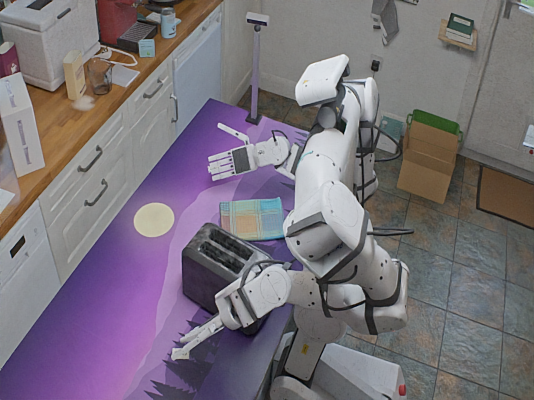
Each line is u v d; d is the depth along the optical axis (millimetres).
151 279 1637
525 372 2414
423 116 3496
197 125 2189
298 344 1605
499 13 3032
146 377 1407
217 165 1857
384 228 1398
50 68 2042
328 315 1235
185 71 2696
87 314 1527
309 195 1073
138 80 2227
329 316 1240
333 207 1010
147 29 2422
